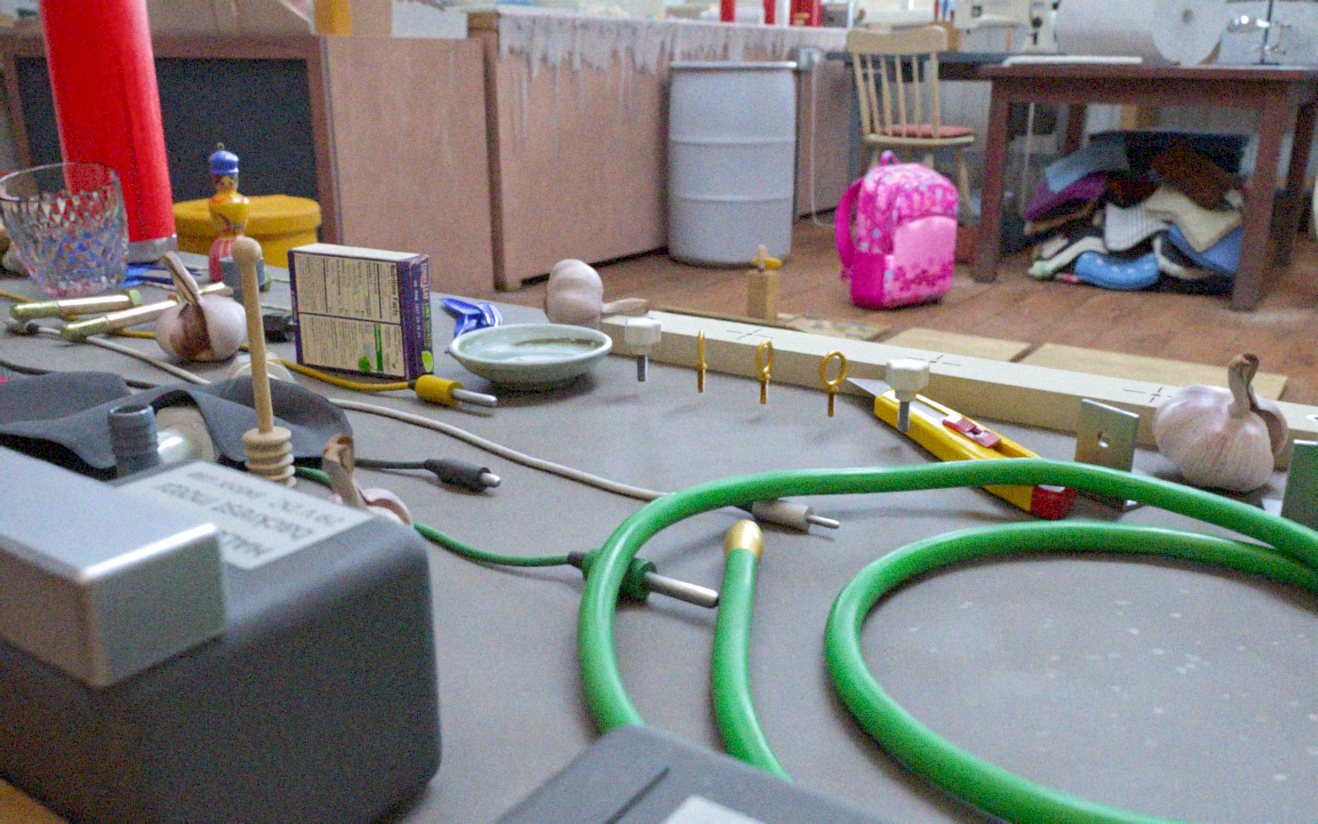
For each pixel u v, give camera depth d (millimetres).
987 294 3757
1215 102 3414
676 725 323
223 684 227
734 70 3958
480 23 3495
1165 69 3429
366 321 661
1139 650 365
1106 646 368
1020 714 329
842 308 3531
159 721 216
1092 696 339
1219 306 3592
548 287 741
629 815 198
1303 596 403
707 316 2893
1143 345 3093
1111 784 297
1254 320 3402
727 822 196
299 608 242
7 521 221
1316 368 2872
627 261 4324
